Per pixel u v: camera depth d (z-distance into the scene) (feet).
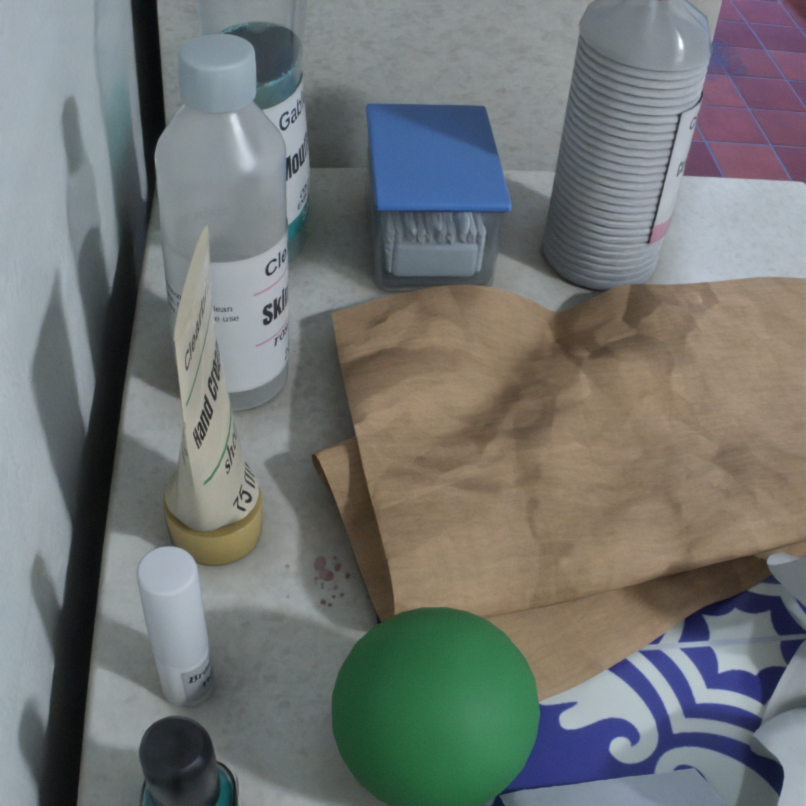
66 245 1.429
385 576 1.346
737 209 1.997
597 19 1.513
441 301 1.617
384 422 1.458
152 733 0.985
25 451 1.201
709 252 1.894
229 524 1.314
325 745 1.207
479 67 2.053
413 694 1.019
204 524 1.278
